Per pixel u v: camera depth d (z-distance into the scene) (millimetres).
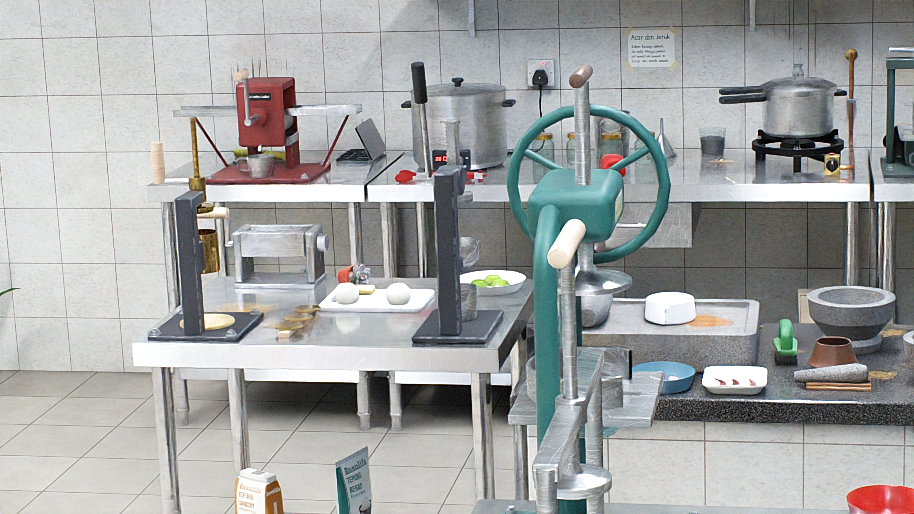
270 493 4359
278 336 3950
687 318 4030
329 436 5806
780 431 3761
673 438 3808
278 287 4377
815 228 6013
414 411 6022
